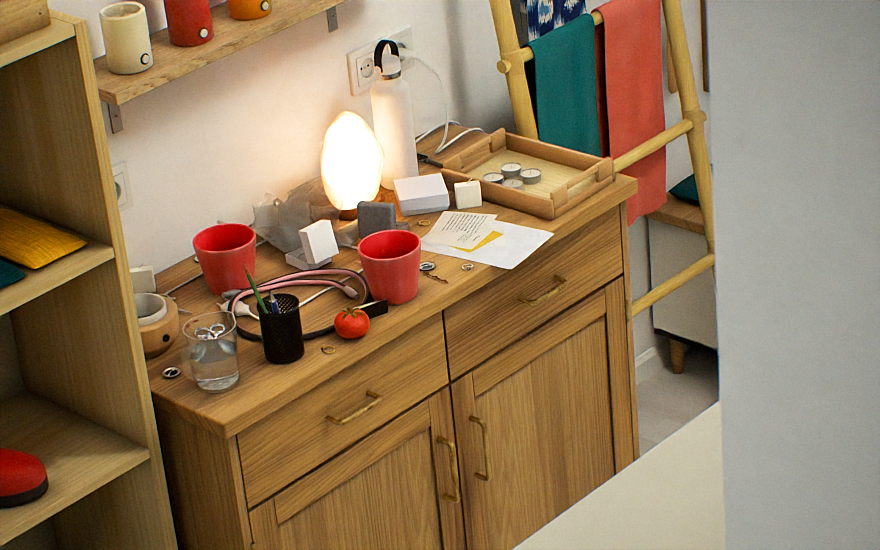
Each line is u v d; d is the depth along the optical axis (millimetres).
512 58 4236
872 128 793
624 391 4267
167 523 3631
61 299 3557
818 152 814
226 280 3797
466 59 4410
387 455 3802
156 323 3628
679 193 4944
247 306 3760
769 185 838
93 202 3373
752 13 809
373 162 3995
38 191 3472
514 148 4209
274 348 3585
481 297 3866
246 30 3762
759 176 839
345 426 3692
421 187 4050
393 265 3687
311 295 3798
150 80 3617
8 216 3450
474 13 4390
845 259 826
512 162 4136
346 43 4147
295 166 4135
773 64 812
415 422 3824
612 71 4470
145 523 3663
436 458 3894
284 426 3581
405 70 4272
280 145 4091
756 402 889
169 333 3643
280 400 3530
